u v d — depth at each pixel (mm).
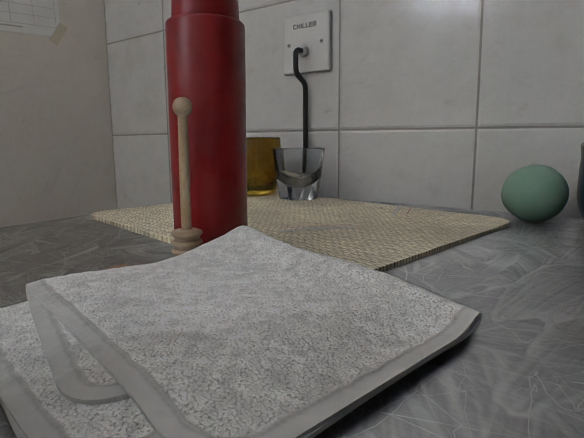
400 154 619
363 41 627
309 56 670
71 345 159
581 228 427
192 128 297
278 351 152
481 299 237
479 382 155
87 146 969
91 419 121
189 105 276
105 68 984
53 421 122
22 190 868
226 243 276
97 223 464
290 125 721
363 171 656
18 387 139
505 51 524
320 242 356
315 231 399
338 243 352
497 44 528
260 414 123
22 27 836
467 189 573
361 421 134
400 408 140
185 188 284
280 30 706
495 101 539
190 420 118
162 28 865
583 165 413
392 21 599
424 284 262
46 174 903
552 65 498
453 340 173
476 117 554
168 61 301
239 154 314
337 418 129
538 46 504
